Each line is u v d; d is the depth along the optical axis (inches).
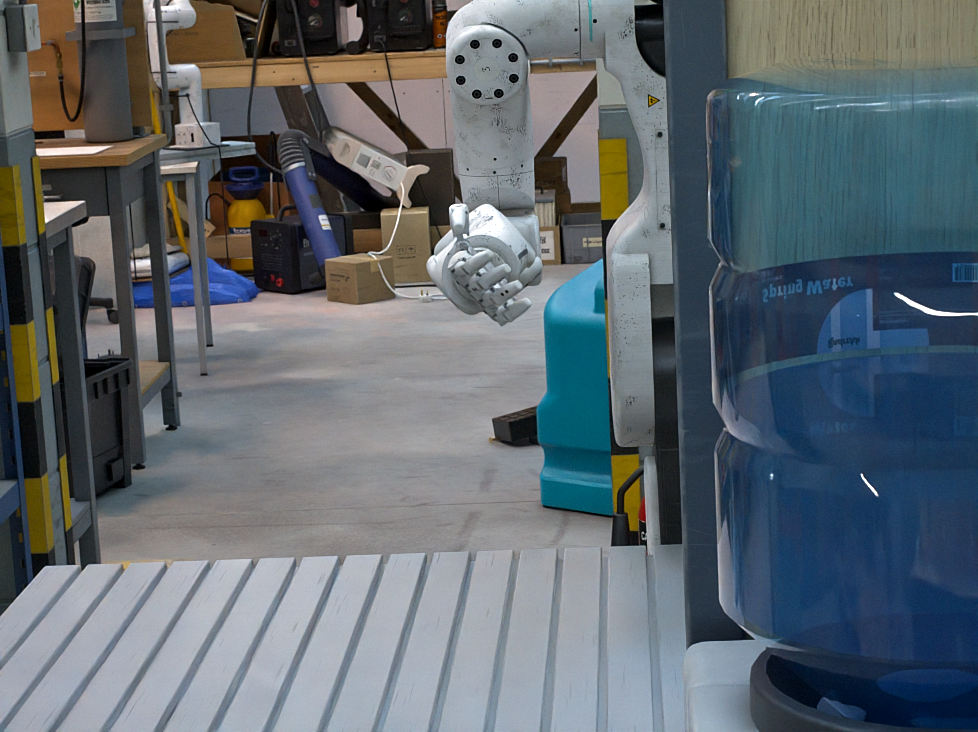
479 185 105.59
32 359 169.10
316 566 103.43
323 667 89.17
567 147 450.52
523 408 273.03
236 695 86.43
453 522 222.48
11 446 168.32
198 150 304.65
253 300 364.69
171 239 384.48
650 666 87.31
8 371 165.75
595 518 221.22
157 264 266.98
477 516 224.26
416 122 450.93
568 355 220.55
